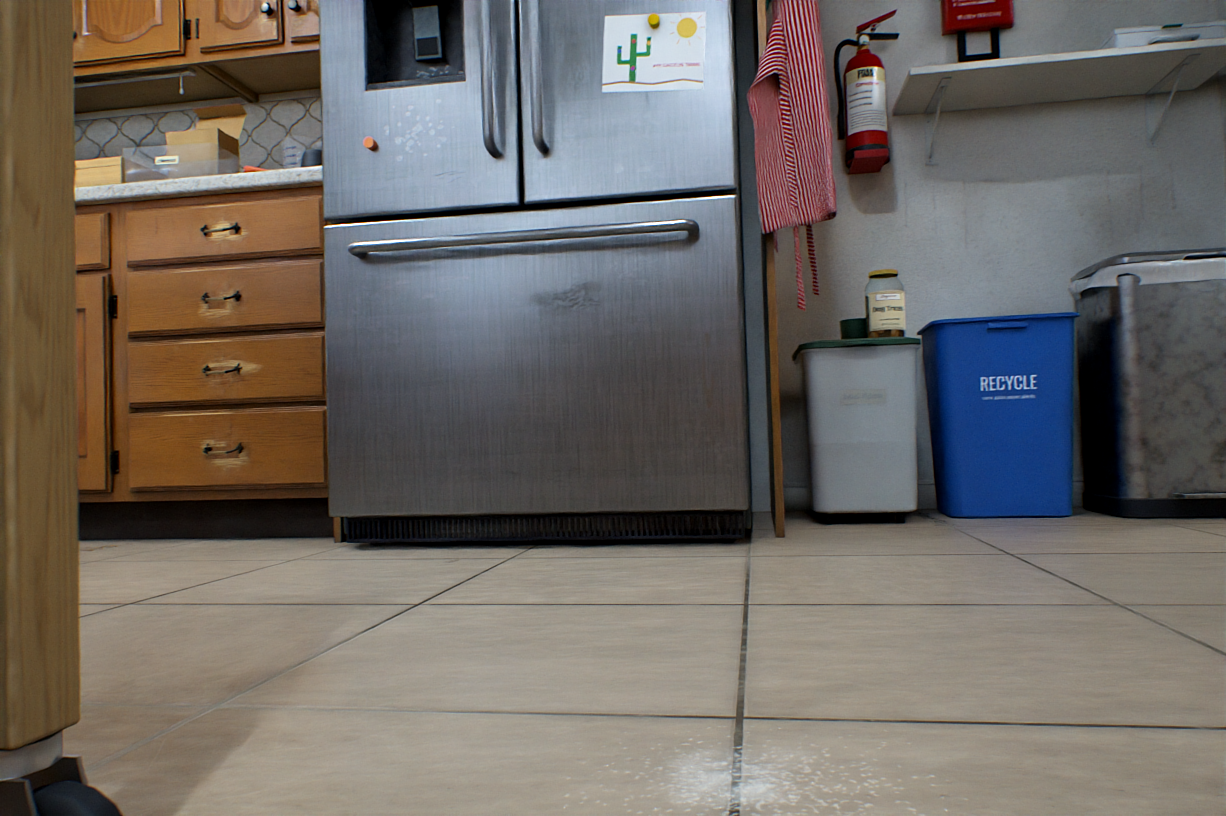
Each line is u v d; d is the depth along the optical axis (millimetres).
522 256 1782
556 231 1706
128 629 1083
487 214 1798
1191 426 1991
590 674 809
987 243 2418
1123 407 2030
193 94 2778
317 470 2052
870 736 621
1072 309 2377
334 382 1842
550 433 1762
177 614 1174
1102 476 2135
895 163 2465
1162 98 2354
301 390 2065
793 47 1900
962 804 504
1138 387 2011
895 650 863
